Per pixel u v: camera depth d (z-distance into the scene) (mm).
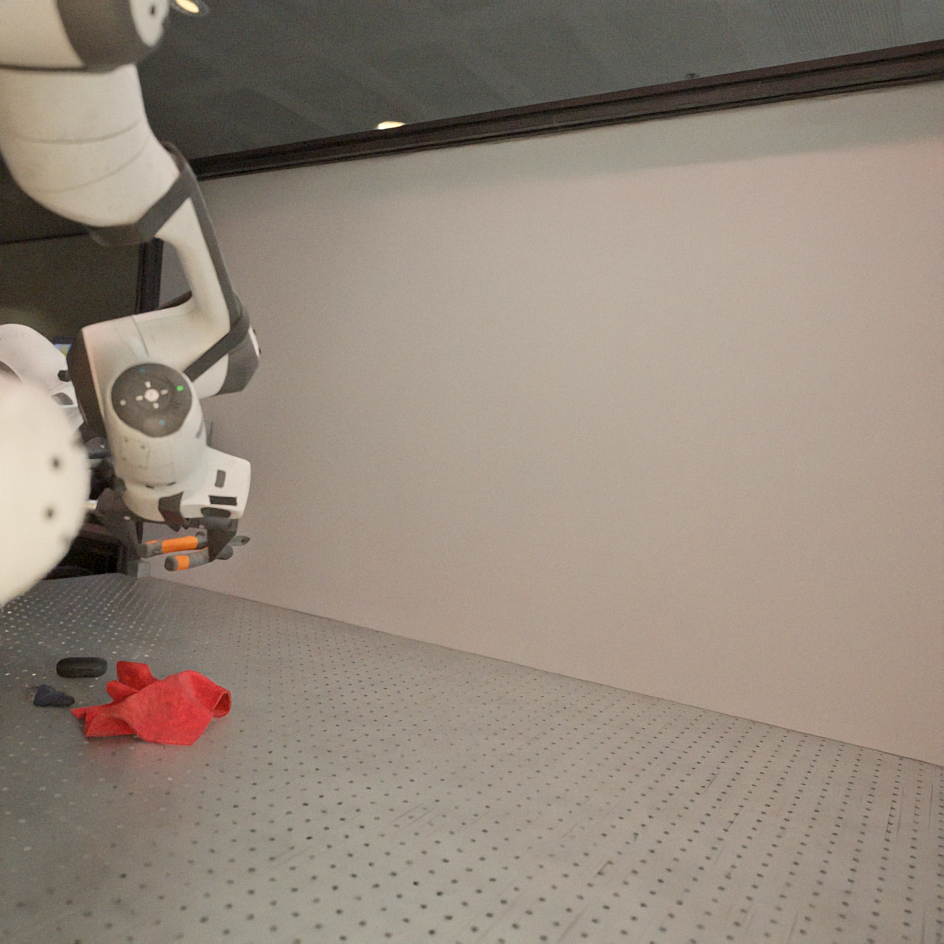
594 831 842
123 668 1068
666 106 1297
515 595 1469
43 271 8290
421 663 1419
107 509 883
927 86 1144
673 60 3530
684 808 921
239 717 1083
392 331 1620
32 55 475
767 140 1255
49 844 728
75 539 3517
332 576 1691
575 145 1421
